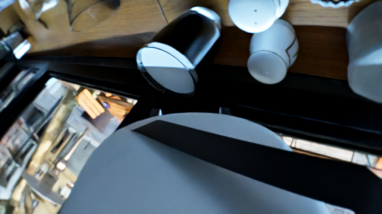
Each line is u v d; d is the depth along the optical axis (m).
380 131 0.181
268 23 0.162
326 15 0.191
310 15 0.201
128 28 0.376
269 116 0.261
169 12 0.300
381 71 0.139
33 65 0.783
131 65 0.479
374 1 0.149
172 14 0.300
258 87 0.286
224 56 0.318
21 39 0.706
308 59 0.245
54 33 0.559
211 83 0.322
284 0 0.164
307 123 0.234
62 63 0.629
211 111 0.299
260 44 0.204
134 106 0.345
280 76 0.198
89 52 0.537
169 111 0.310
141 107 0.337
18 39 0.695
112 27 0.397
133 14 0.339
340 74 0.234
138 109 0.336
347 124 0.204
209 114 0.060
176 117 0.057
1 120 0.536
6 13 0.659
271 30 0.201
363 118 0.200
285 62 0.194
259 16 0.159
